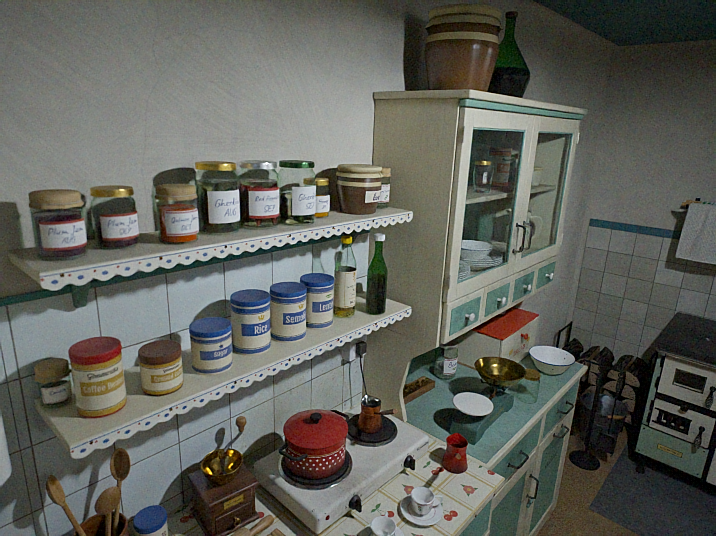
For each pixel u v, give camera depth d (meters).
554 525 2.327
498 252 1.808
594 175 3.200
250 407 1.357
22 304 0.880
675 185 2.904
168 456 1.188
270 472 1.280
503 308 1.766
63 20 0.839
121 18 0.906
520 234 1.735
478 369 1.735
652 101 2.904
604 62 2.925
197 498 1.191
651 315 3.113
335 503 1.186
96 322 0.986
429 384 1.840
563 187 1.976
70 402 0.921
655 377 2.540
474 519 1.333
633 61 2.933
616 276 3.213
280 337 1.206
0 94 0.796
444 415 1.694
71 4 0.842
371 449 1.388
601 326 3.338
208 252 0.937
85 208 0.931
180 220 0.912
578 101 2.744
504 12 1.931
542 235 2.113
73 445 0.804
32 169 0.852
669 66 2.816
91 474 1.049
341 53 1.333
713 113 2.719
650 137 2.945
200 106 1.060
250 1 1.095
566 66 2.509
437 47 1.405
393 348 1.613
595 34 2.621
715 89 2.693
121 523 1.042
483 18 1.358
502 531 1.776
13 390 0.899
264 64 1.158
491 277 1.630
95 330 0.988
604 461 2.802
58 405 0.910
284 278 1.347
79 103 0.885
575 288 3.421
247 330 1.116
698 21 2.252
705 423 2.404
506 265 1.702
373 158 1.520
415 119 1.388
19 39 0.799
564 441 2.174
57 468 0.992
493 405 1.649
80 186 0.916
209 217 1.002
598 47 2.793
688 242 2.625
